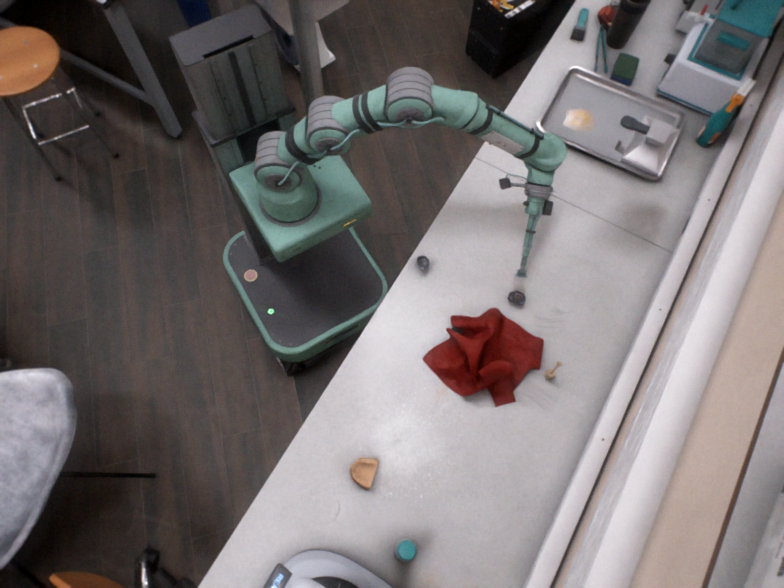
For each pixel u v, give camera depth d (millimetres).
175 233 2563
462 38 3024
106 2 2003
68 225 2568
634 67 1859
